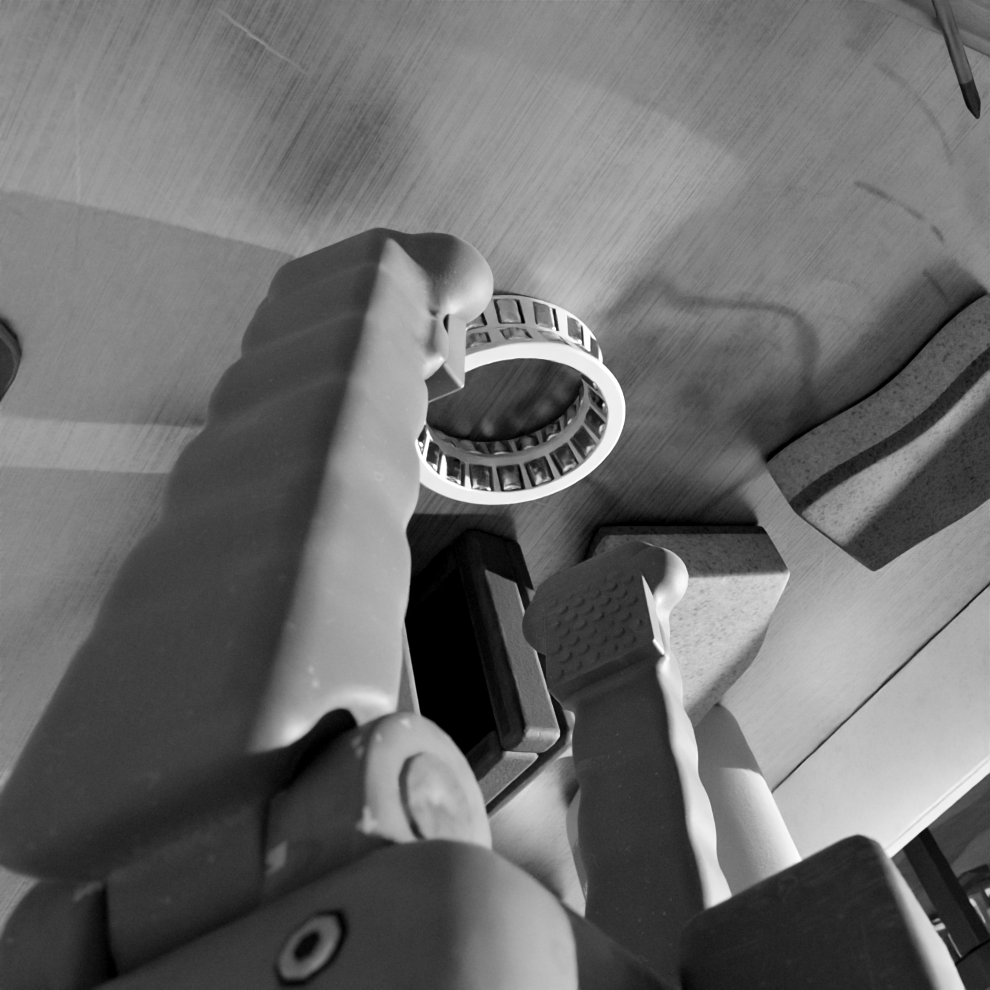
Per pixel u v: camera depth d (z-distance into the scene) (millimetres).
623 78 179
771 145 206
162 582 75
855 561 359
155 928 59
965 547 398
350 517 84
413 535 236
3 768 224
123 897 60
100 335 165
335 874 54
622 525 274
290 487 82
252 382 106
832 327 258
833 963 71
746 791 346
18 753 223
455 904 51
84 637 209
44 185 145
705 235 215
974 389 269
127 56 139
